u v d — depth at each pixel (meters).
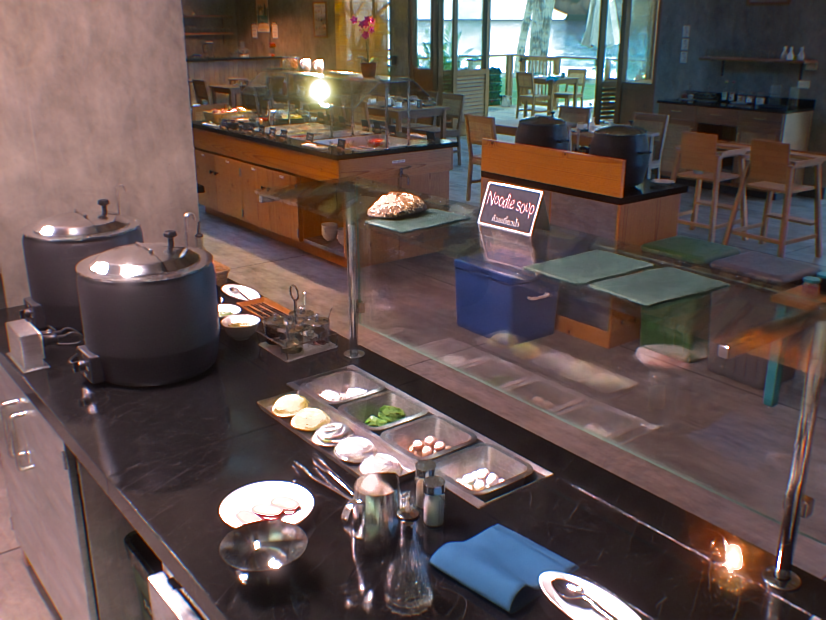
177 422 1.925
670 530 1.515
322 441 1.811
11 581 2.823
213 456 1.775
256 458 1.767
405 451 1.783
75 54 2.631
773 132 8.453
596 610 1.304
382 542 1.437
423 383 2.128
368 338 4.960
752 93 8.962
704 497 3.308
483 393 4.230
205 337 2.136
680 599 1.336
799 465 1.303
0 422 2.620
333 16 15.010
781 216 6.759
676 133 9.345
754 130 8.608
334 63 15.279
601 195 4.604
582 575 1.394
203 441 1.838
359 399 2.027
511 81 18.176
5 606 2.703
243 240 7.159
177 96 2.860
